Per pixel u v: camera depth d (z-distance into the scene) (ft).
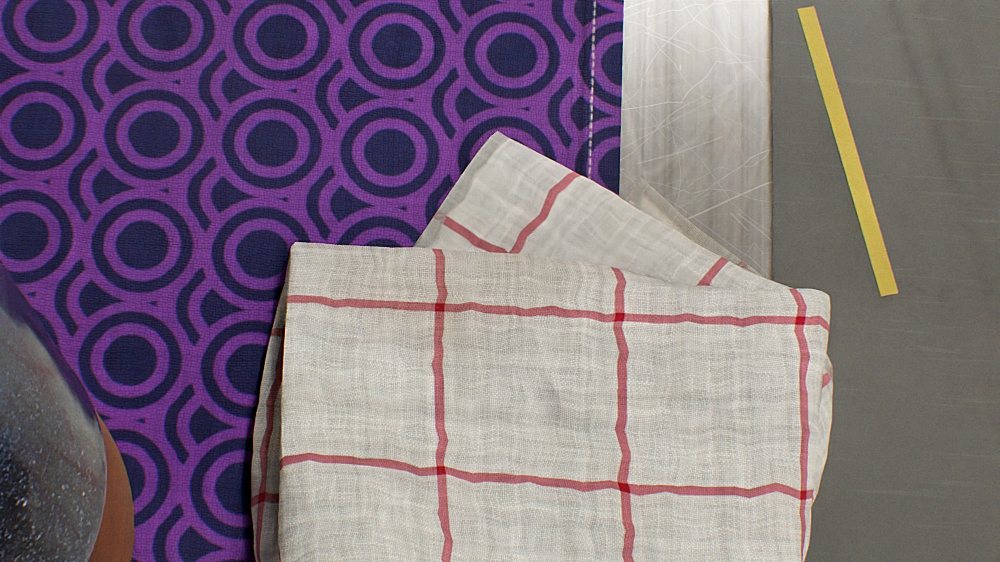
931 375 4.672
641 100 2.142
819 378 1.986
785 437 1.951
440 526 1.877
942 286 4.746
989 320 4.728
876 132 4.860
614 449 1.944
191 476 1.959
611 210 2.041
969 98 4.911
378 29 2.128
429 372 1.958
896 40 4.946
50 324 1.996
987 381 4.678
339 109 2.095
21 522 1.327
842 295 4.718
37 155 2.052
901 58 4.931
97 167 2.053
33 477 1.324
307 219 2.053
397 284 1.998
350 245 2.015
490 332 1.982
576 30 2.146
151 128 2.072
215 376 1.993
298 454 1.886
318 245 2.010
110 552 1.471
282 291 2.018
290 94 2.096
